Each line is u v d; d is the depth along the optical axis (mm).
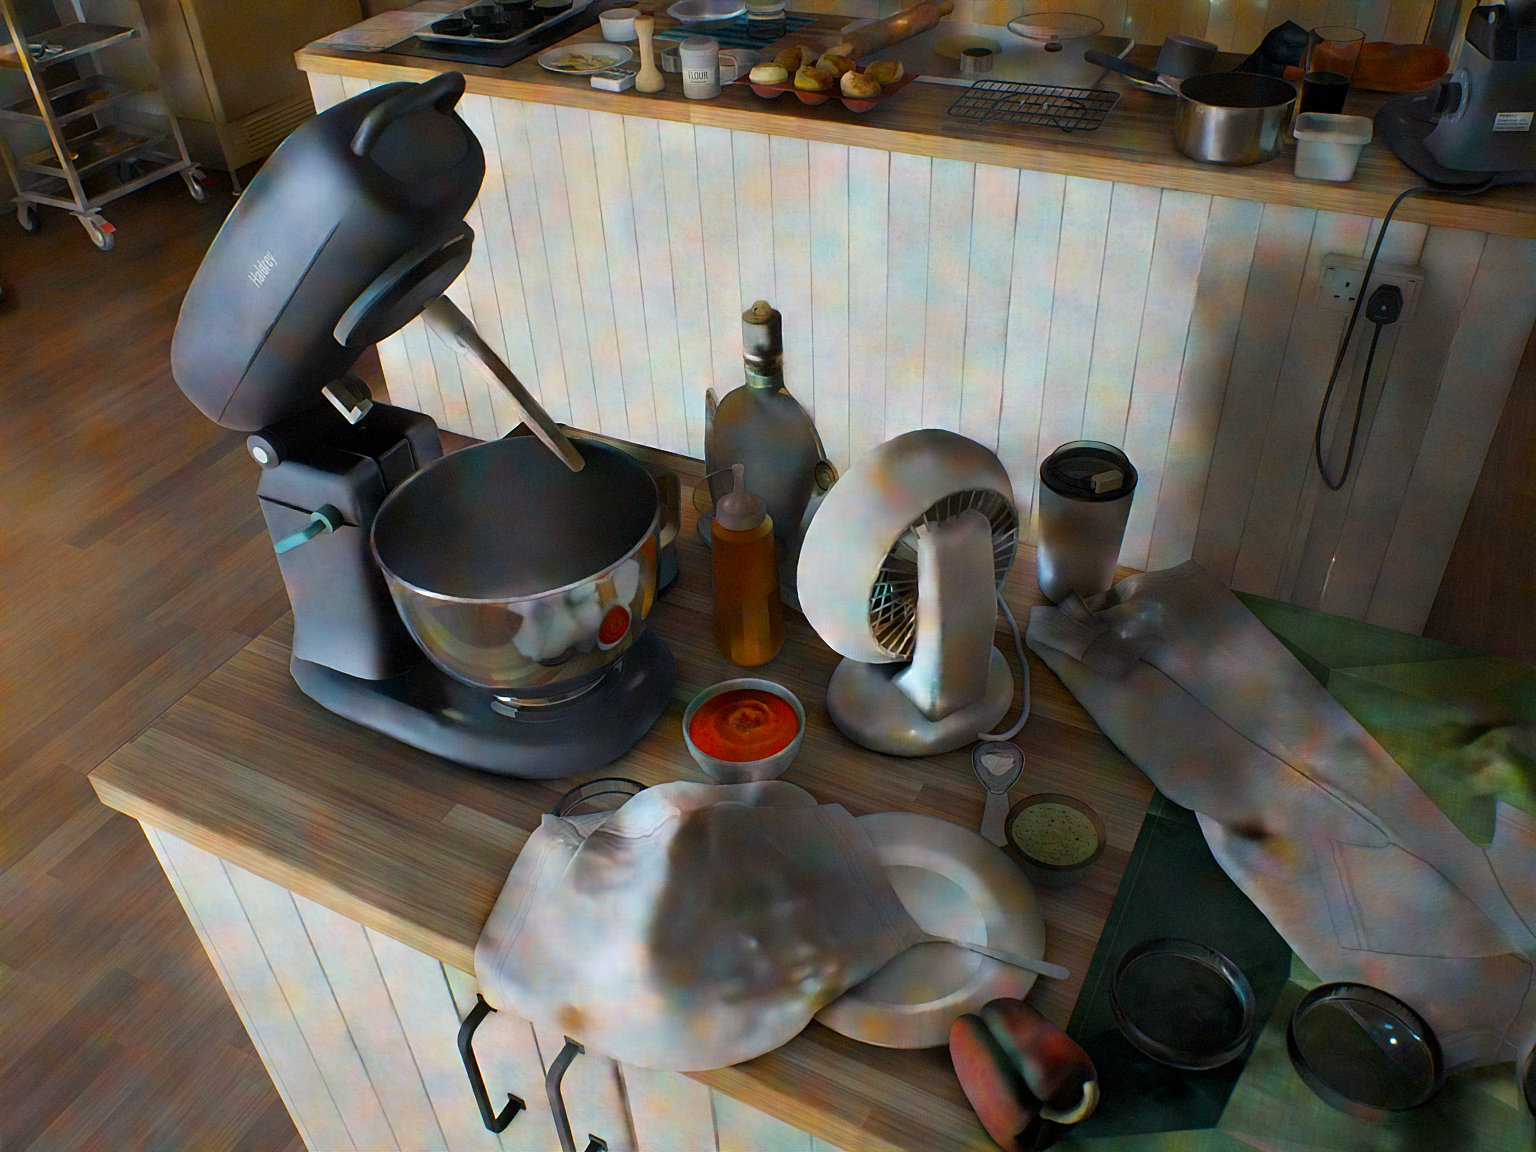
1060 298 2275
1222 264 2107
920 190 2282
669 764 1060
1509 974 866
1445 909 903
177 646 2643
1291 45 2293
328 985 1142
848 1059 843
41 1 4537
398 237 833
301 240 844
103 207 4594
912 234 2339
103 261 4215
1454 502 2154
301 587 1103
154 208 4566
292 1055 1304
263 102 4518
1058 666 1116
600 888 887
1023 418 2452
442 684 1097
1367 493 2217
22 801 2317
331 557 1060
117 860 2198
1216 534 2401
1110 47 2511
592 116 2516
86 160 4313
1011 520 1016
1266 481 2292
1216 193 2035
